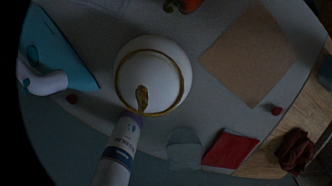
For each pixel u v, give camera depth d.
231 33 0.274
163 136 0.336
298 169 0.382
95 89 0.264
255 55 0.290
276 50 0.291
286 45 0.289
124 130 0.245
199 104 0.316
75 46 0.254
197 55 0.284
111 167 0.165
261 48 0.286
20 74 0.123
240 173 0.415
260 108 0.334
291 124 0.367
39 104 0.247
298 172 0.370
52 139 0.211
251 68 0.298
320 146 0.491
